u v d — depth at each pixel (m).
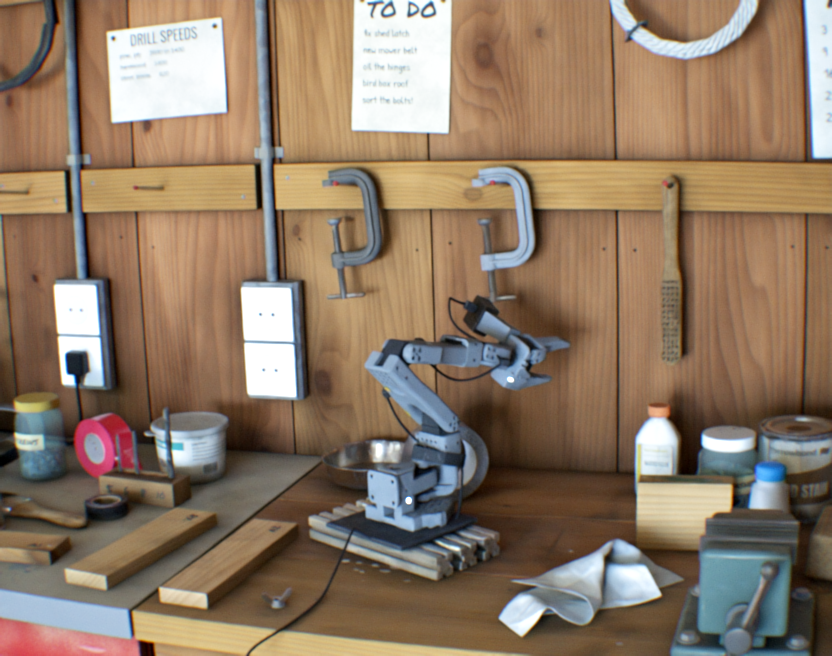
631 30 1.720
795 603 1.377
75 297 2.136
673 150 1.835
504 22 1.873
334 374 2.062
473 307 1.791
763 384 1.858
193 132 2.057
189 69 2.036
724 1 1.770
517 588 1.521
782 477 1.572
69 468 2.051
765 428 1.713
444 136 1.934
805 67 1.753
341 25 1.949
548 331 1.942
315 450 2.097
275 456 2.095
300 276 2.048
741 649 1.186
